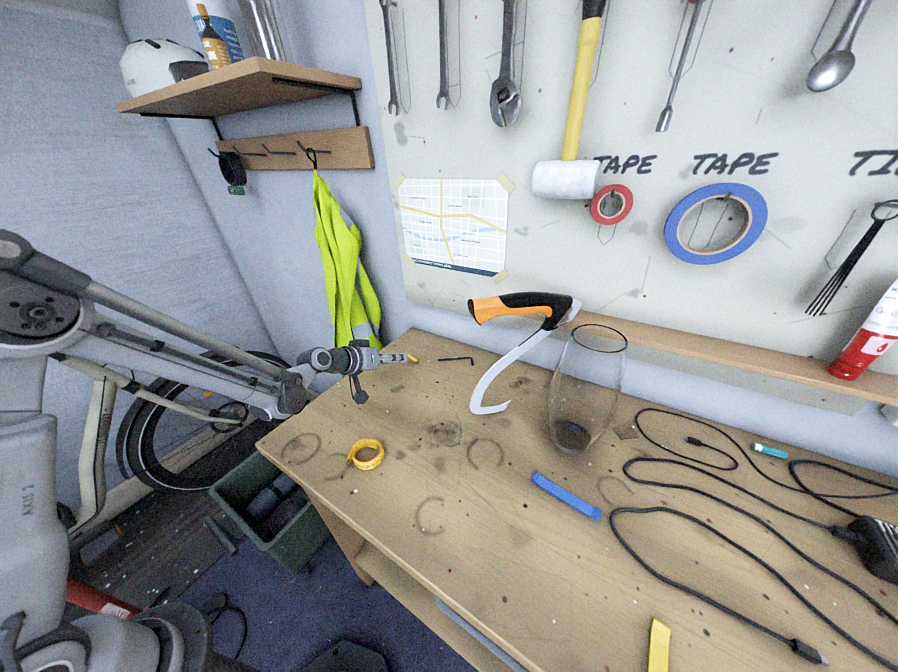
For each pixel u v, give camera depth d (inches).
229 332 61.10
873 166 13.48
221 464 60.51
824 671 12.68
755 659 13.05
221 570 45.00
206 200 51.70
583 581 15.63
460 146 22.85
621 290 21.94
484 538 17.52
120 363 10.61
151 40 27.88
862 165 13.63
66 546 9.69
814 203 14.96
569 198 18.97
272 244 47.38
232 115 36.86
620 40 15.67
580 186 17.76
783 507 18.40
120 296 9.24
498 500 19.39
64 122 37.74
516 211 23.09
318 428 25.01
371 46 22.59
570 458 21.81
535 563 16.38
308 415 26.29
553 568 16.16
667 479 20.20
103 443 38.44
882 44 11.92
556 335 26.79
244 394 15.42
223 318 59.46
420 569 16.33
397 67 22.36
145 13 35.88
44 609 9.21
